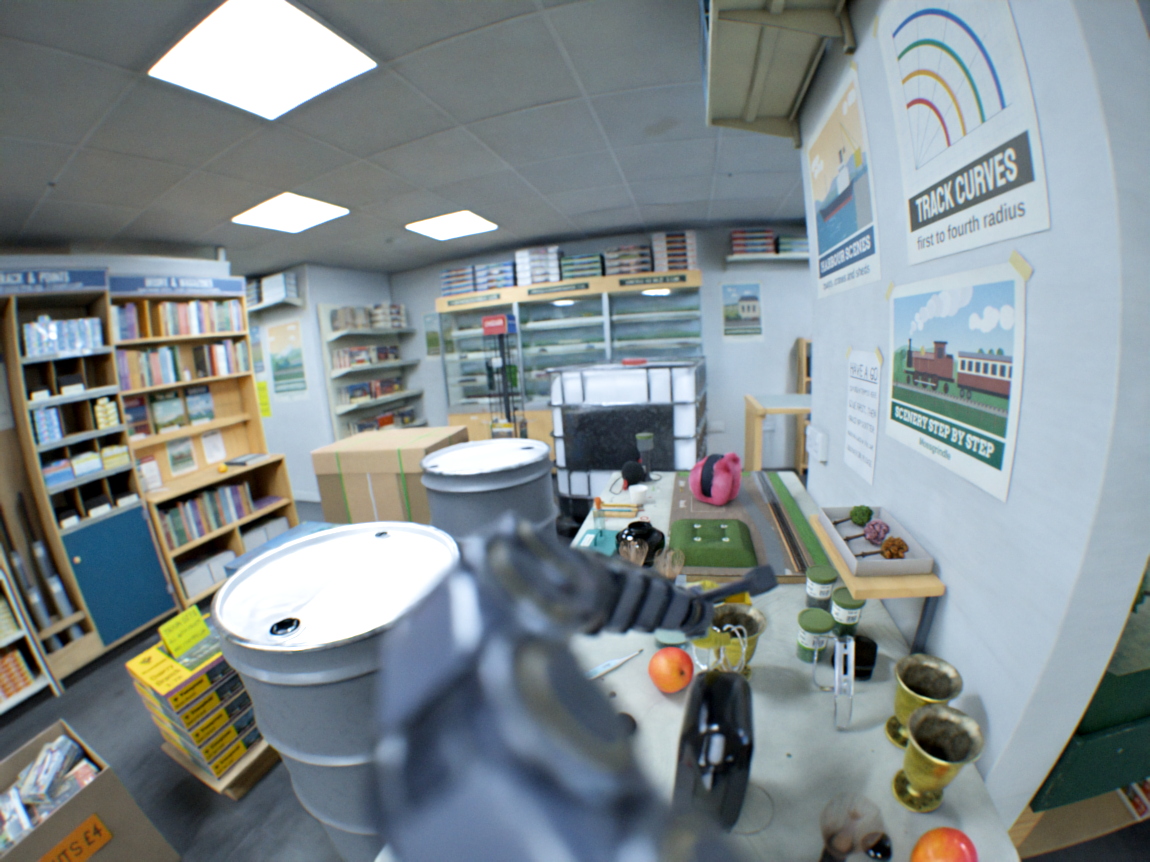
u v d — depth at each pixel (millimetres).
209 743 1011
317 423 4069
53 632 1331
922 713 396
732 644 614
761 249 3616
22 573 1297
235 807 1021
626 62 1335
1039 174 290
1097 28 150
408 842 76
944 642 535
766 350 4102
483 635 108
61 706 1209
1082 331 278
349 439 2970
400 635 134
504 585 131
